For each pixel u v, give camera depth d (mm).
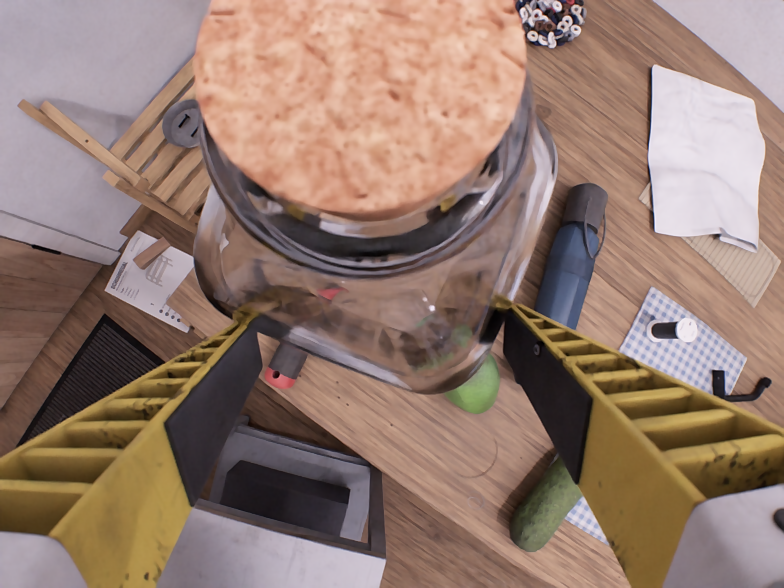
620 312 489
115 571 54
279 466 1025
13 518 55
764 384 483
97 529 52
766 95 535
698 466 56
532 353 104
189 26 886
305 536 588
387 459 459
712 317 496
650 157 507
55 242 935
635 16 528
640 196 502
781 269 510
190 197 887
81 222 991
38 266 949
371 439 460
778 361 497
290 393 459
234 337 111
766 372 495
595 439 73
